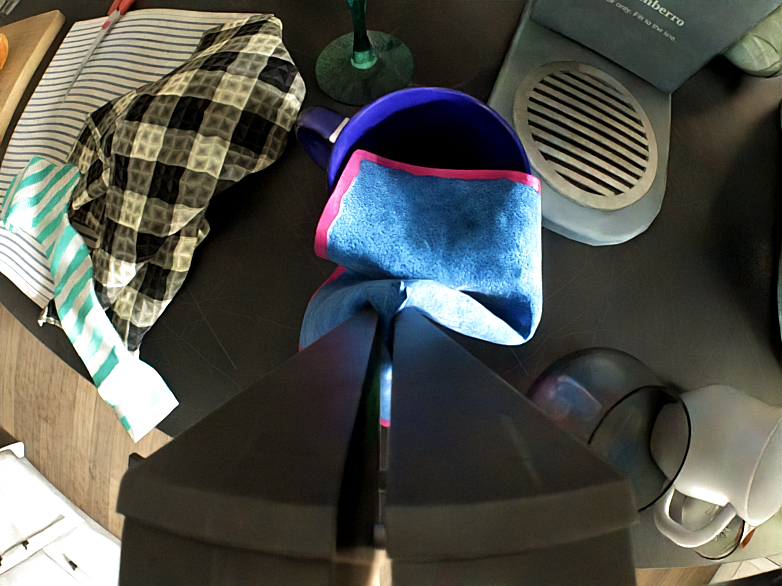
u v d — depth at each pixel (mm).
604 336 239
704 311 242
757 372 240
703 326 241
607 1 170
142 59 243
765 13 97
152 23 245
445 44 248
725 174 249
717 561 229
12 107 232
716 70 257
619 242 226
